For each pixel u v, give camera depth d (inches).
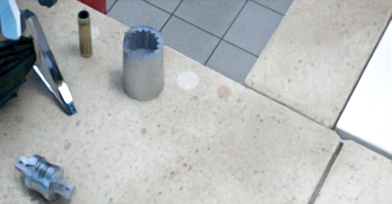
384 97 42.27
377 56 43.83
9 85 40.81
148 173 39.42
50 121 41.08
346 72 43.12
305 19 45.21
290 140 40.63
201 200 38.61
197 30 96.48
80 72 42.89
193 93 42.21
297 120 41.33
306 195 38.91
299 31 44.70
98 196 38.66
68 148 40.18
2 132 40.66
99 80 42.61
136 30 41.73
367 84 42.74
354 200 38.74
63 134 40.64
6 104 41.64
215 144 40.43
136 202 38.50
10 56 40.39
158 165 39.69
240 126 41.07
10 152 40.00
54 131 40.74
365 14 45.48
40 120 41.11
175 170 39.54
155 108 41.63
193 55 94.29
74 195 38.68
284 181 39.28
